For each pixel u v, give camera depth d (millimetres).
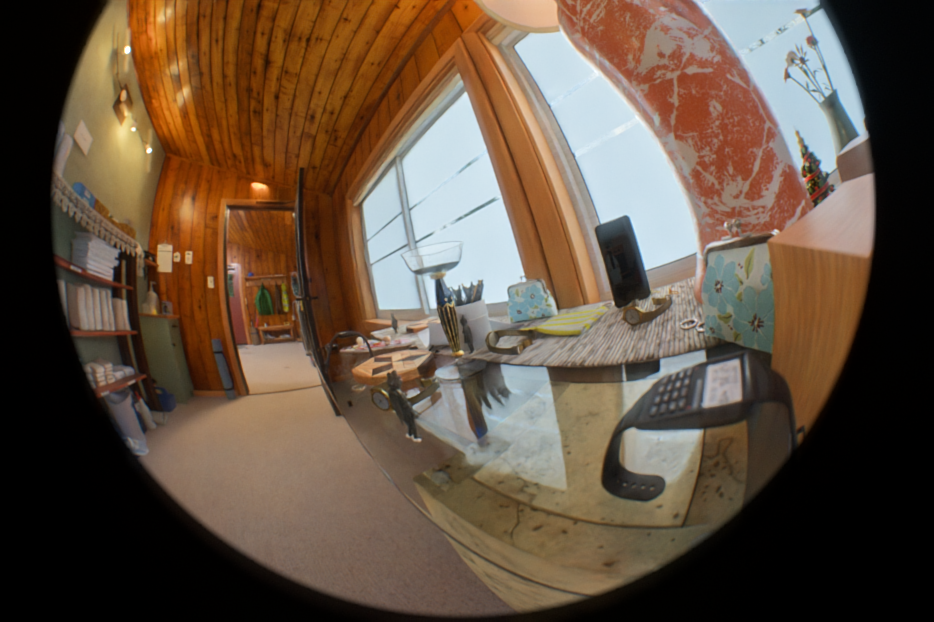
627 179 555
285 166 2026
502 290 882
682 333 160
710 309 121
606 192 603
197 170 1533
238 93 1102
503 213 890
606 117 592
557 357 256
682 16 135
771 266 51
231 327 1397
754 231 115
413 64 1192
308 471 472
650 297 323
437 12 987
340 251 2293
